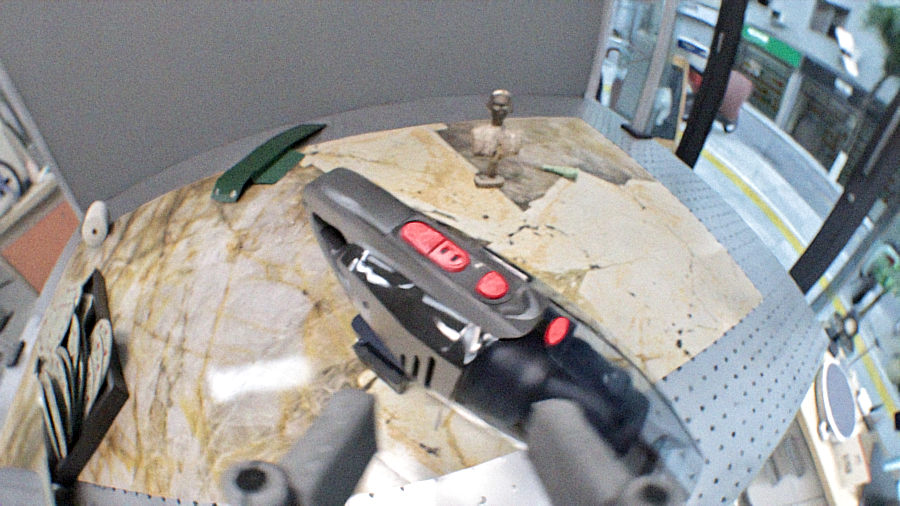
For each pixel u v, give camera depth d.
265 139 0.543
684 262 0.350
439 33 0.553
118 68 0.254
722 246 0.379
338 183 0.213
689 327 0.284
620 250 0.356
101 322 0.194
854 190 0.410
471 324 0.171
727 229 0.413
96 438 0.124
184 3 0.261
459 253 0.186
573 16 0.579
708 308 0.301
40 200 0.287
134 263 0.305
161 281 0.289
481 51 0.612
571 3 0.549
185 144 0.496
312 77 0.535
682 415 0.221
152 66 0.316
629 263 0.343
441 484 0.192
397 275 0.189
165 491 0.134
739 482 0.163
